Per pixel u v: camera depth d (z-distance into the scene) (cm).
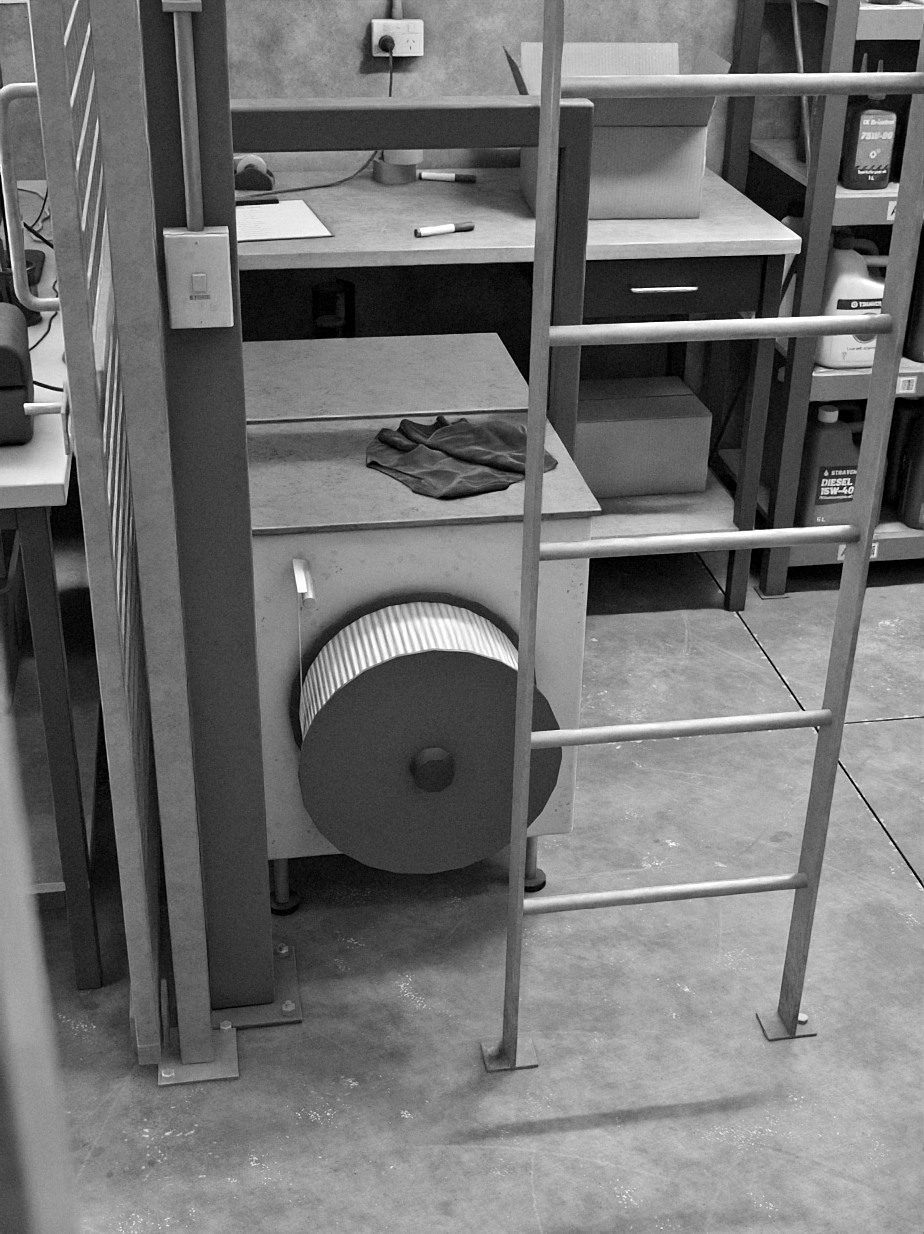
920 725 333.3
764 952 268.5
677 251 328.7
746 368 423.1
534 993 258.5
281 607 242.9
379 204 350.3
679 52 380.8
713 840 296.3
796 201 378.5
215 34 183.7
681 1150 229.8
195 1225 216.5
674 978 262.4
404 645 232.9
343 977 261.1
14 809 27.9
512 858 229.3
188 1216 217.8
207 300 194.4
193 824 221.7
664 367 418.9
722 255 330.8
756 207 354.2
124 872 221.4
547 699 235.8
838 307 354.7
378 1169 225.7
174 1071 240.9
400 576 243.8
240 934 246.0
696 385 422.9
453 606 245.4
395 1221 217.7
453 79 374.8
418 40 365.6
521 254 323.3
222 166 190.9
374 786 237.4
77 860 245.2
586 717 333.6
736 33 377.1
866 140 339.3
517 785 221.7
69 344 185.0
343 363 299.5
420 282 396.7
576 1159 228.0
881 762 320.6
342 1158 227.3
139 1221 216.9
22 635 312.8
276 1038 248.4
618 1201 221.4
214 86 186.4
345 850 242.1
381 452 260.6
